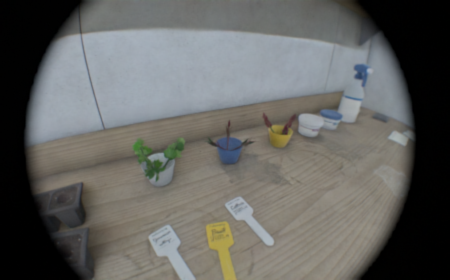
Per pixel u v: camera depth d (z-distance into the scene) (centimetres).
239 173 41.1
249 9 46.2
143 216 30.1
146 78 42.4
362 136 59.0
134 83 41.6
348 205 32.0
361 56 83.8
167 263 23.2
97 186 36.1
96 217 29.1
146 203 32.8
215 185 37.5
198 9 40.5
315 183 38.0
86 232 20.4
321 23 60.7
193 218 30.2
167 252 24.5
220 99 55.3
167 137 49.2
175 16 39.0
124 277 20.8
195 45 44.4
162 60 42.3
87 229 20.8
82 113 38.6
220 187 37.0
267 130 62.1
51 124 35.8
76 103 37.0
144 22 36.6
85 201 32.2
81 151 39.5
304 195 34.9
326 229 27.7
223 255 24.3
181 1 37.9
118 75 39.1
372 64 86.8
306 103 72.4
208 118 52.8
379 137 58.6
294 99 67.6
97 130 40.8
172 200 33.7
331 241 25.7
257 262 23.5
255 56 54.2
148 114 46.7
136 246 25.1
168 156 37.4
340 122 70.3
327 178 39.4
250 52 52.7
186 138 52.3
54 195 25.6
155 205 32.5
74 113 37.7
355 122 70.9
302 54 63.1
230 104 57.9
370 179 38.5
